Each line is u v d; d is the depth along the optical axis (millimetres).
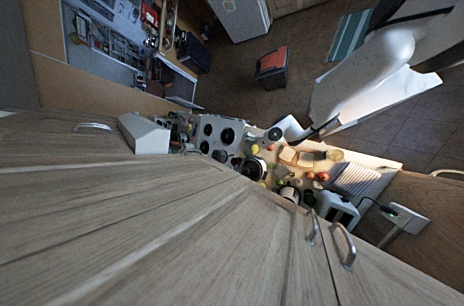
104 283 109
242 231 221
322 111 321
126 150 429
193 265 144
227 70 2199
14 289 84
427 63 183
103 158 326
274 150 886
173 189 286
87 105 1590
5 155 218
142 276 121
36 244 114
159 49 1791
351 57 221
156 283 117
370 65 197
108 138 497
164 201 237
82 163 273
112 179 254
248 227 235
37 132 367
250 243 199
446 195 311
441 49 165
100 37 2862
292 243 224
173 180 335
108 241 139
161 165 397
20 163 211
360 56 205
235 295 126
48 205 159
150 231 169
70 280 99
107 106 1763
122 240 145
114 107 1835
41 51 1165
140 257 139
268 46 1660
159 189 270
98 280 108
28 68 1086
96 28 2874
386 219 459
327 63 1249
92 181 229
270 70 1231
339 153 540
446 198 309
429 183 366
